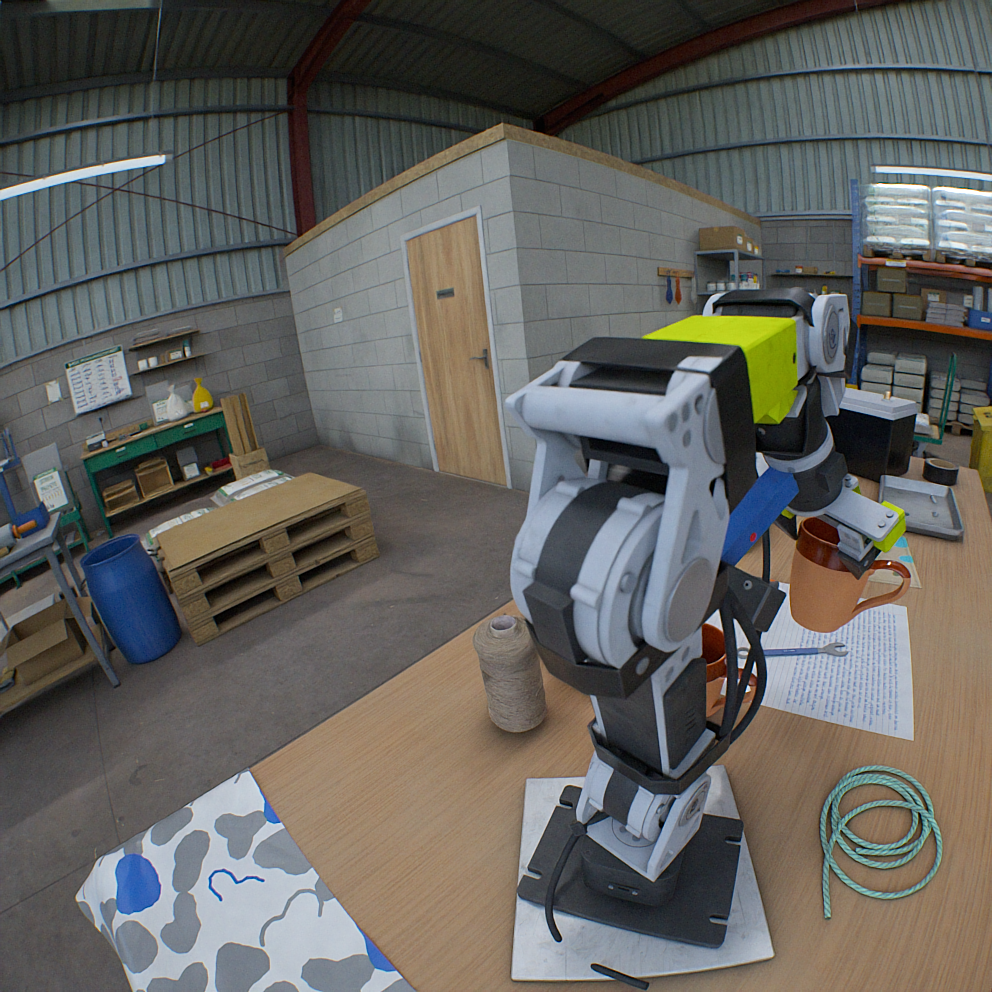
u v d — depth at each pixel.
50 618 1.727
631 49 5.477
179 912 0.302
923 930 0.253
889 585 0.729
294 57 3.940
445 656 0.686
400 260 3.616
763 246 6.105
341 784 0.480
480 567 2.671
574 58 5.715
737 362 0.170
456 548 2.908
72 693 1.696
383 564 2.792
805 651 0.611
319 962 0.289
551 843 0.393
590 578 0.179
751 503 0.345
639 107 6.422
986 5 2.288
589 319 3.564
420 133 6.024
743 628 0.255
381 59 4.667
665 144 6.507
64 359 3.317
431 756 0.518
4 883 0.698
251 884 0.352
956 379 4.420
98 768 1.311
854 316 4.813
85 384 3.555
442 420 4.039
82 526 3.853
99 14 1.609
